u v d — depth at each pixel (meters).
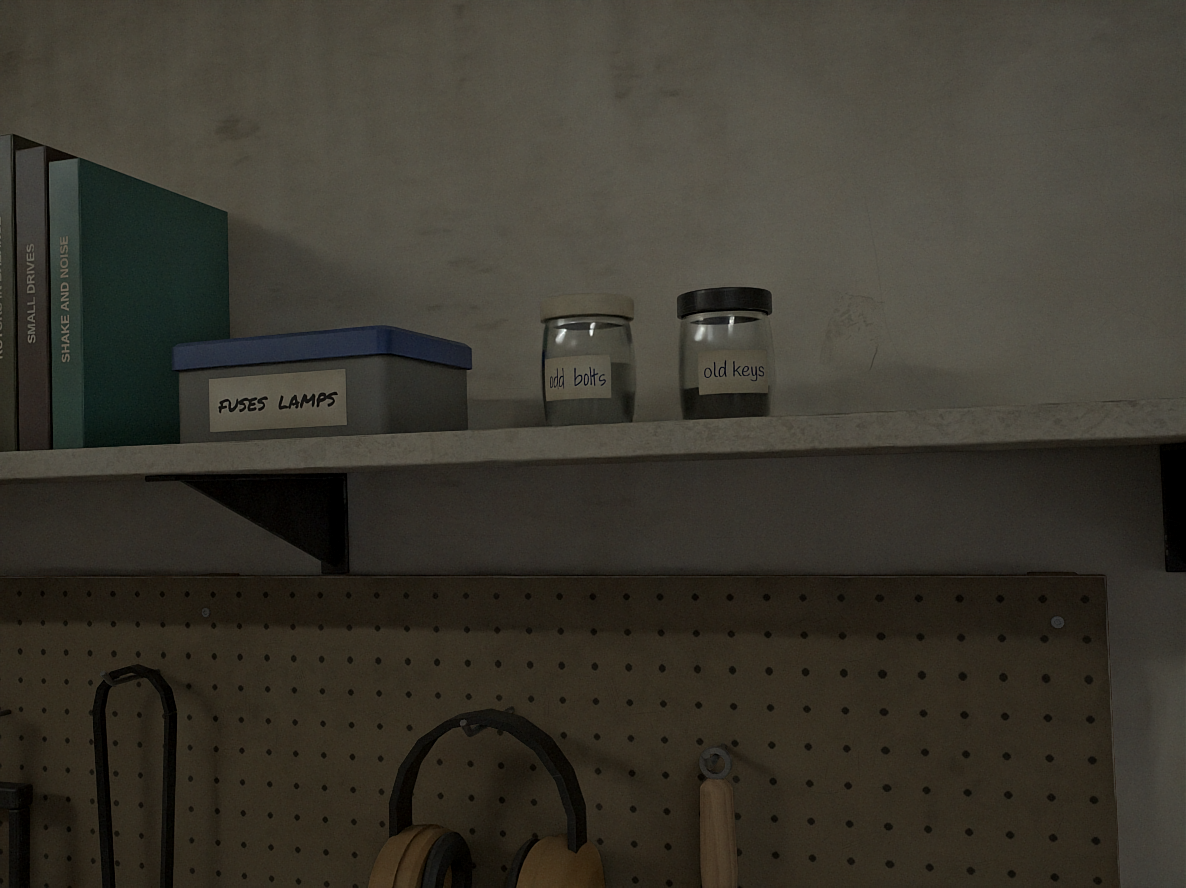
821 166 0.745
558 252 0.804
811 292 0.745
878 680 0.701
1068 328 0.694
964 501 0.711
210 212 0.838
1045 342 0.698
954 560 0.713
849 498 0.734
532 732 0.719
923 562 0.719
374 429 0.641
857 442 0.506
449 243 0.832
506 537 0.812
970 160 0.715
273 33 0.885
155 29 0.922
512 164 0.817
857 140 0.738
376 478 0.847
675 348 0.774
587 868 0.698
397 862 0.709
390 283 0.847
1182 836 0.668
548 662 0.772
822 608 0.713
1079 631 0.665
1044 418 0.481
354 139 0.859
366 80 0.857
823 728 0.711
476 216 0.825
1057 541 0.693
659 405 0.777
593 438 0.546
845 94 0.741
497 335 0.818
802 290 0.747
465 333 0.826
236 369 0.678
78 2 0.948
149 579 0.881
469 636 0.791
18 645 0.921
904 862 0.694
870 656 0.703
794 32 0.753
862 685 0.704
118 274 0.738
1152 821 0.673
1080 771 0.663
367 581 0.818
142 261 0.762
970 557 0.710
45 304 0.713
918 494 0.721
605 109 0.795
